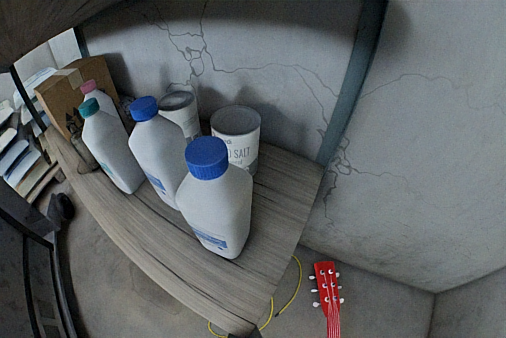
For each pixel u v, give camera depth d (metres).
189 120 0.409
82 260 0.714
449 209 0.304
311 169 0.444
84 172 0.422
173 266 0.294
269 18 0.274
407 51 0.191
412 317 0.530
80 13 0.246
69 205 0.860
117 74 0.638
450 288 0.472
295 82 0.349
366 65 0.247
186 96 0.408
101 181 0.405
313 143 0.433
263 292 0.272
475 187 0.223
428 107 0.225
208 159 0.155
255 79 0.389
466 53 0.118
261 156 0.468
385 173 0.373
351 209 0.518
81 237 0.799
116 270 0.721
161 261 0.297
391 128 0.299
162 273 0.283
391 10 0.162
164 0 0.315
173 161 0.278
